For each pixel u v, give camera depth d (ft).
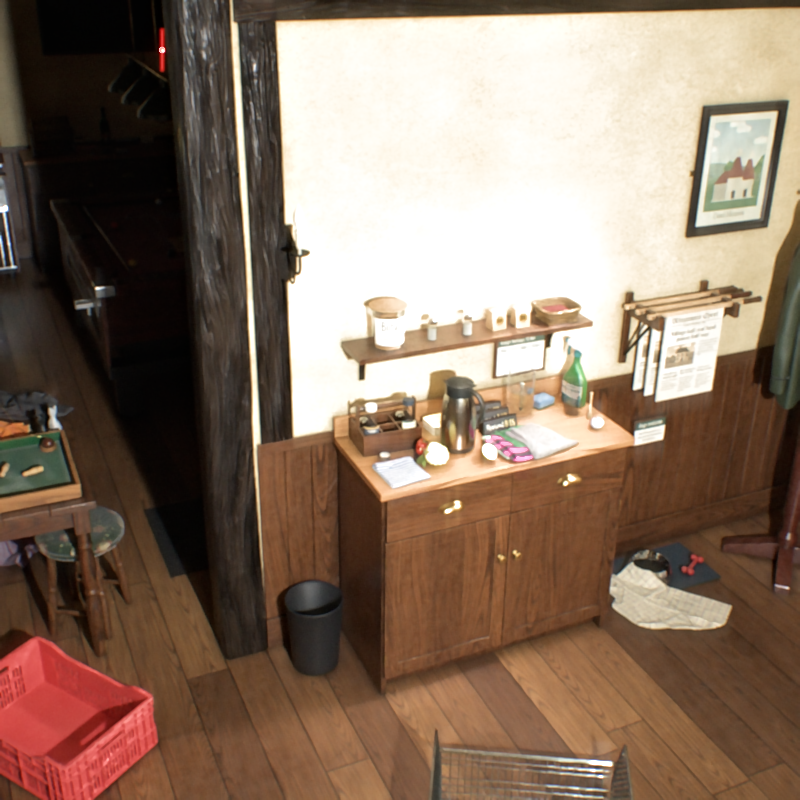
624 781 11.274
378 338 11.555
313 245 11.238
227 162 10.405
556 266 12.753
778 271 14.431
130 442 18.231
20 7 25.236
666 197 13.056
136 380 18.837
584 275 12.996
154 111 17.972
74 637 13.340
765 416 15.548
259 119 10.383
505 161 11.844
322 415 12.165
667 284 13.648
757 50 12.742
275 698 12.370
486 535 12.064
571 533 12.660
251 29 9.995
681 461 15.148
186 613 13.833
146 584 14.412
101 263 18.707
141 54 26.861
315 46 10.372
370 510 11.684
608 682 12.727
